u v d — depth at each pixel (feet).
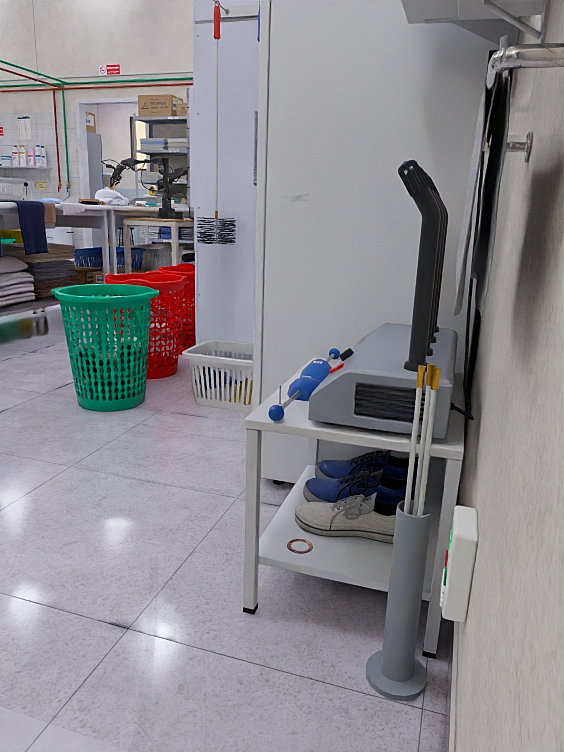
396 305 5.020
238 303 8.727
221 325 8.908
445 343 4.197
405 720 3.210
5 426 7.243
